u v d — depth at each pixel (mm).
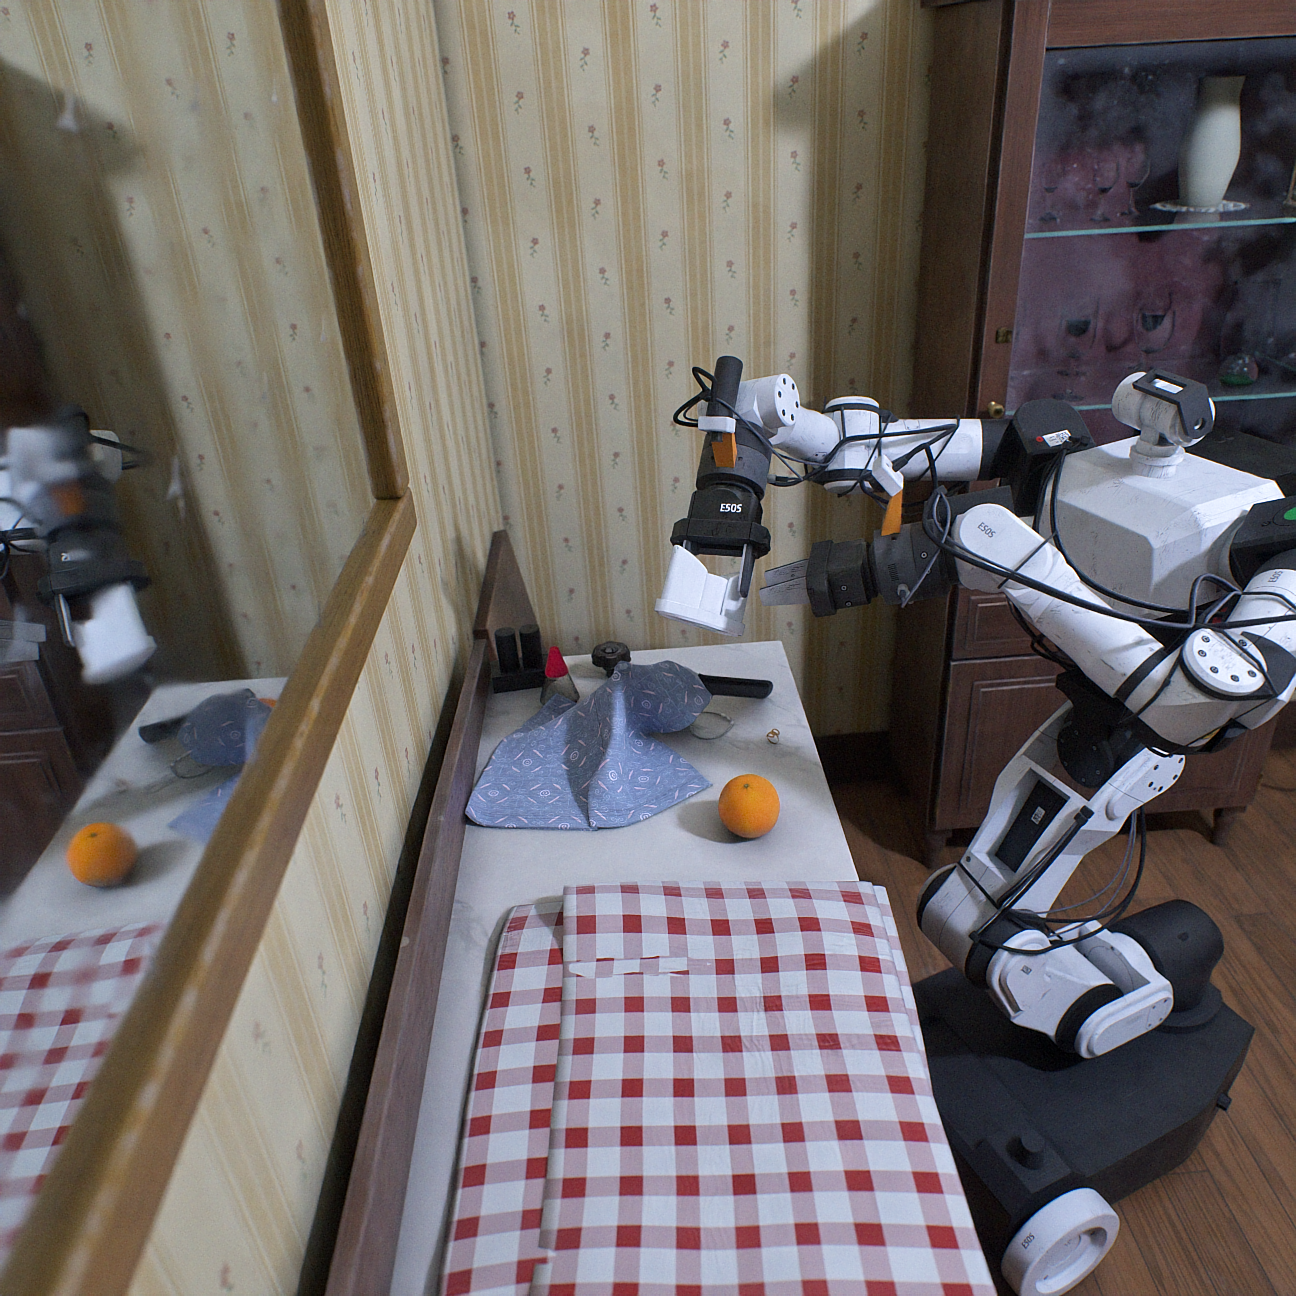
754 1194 865
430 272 1666
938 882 1612
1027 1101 1765
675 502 2416
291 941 807
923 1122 922
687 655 1685
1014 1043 1869
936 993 1979
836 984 1055
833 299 2208
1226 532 1235
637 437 2335
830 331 2241
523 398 2278
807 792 1357
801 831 1290
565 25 1937
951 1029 1883
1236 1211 1748
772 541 2477
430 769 1384
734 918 1126
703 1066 983
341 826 963
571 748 1439
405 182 1507
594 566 2485
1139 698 1042
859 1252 811
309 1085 822
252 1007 720
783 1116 931
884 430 1516
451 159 1993
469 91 1982
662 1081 970
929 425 1519
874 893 1172
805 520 2455
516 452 2338
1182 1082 1779
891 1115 927
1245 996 2137
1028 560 1073
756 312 2213
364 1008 992
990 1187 1625
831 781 2831
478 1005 1078
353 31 1242
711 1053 996
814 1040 1000
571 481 2378
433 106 1817
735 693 1513
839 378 2292
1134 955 1808
